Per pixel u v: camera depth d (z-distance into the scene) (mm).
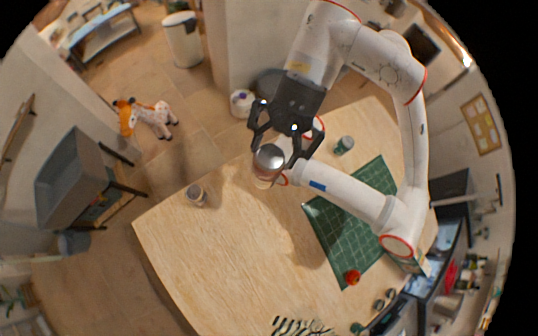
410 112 178
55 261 1334
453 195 683
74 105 569
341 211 676
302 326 589
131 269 1351
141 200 1421
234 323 627
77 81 569
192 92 1546
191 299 639
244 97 1288
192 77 1574
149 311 1307
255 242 665
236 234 669
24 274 1061
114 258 1360
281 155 320
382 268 646
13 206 526
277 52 1101
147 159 1463
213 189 688
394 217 299
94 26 939
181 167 1452
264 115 1509
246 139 1480
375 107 749
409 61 77
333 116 731
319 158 704
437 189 985
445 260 522
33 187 624
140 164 1459
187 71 1588
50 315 1213
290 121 259
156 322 1294
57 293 1279
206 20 757
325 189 427
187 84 1561
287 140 497
